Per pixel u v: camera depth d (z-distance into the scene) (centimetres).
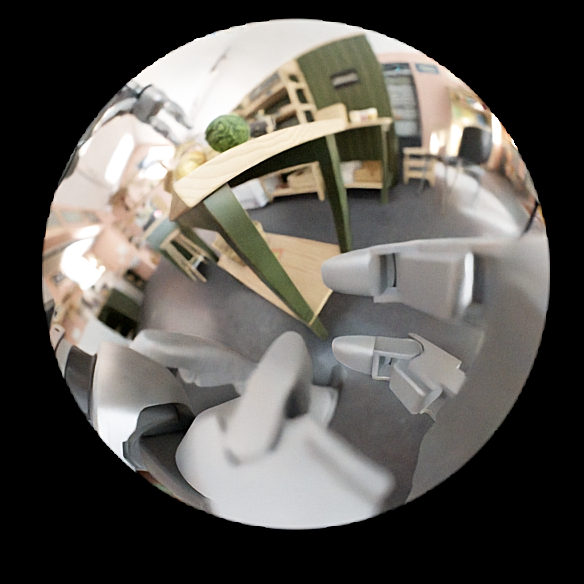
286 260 70.0
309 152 31.9
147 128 199.3
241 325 95.3
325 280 7.9
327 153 28.5
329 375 57.8
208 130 10.9
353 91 68.7
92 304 104.7
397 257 5.2
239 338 89.0
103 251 213.9
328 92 79.8
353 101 78.4
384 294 5.9
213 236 251.0
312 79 71.0
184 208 12.2
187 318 125.8
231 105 252.3
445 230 75.1
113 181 218.9
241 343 86.0
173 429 5.4
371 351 6.9
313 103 97.2
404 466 16.8
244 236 19.5
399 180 140.0
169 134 15.6
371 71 41.4
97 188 136.6
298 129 16.1
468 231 64.4
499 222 49.1
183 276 198.7
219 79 134.8
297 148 32.5
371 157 122.2
